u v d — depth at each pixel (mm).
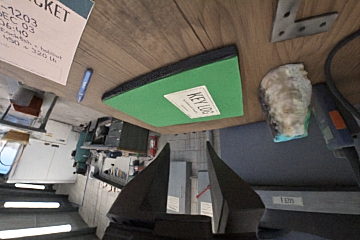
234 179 72
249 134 439
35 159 3210
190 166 1737
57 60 144
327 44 103
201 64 138
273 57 132
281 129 141
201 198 1337
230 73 144
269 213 259
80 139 3662
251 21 97
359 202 165
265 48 122
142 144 2373
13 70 158
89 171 3641
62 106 2419
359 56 107
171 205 1507
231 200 58
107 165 3067
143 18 101
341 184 231
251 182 369
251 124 448
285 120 134
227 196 61
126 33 116
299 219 219
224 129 507
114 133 2181
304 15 82
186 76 156
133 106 247
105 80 194
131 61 155
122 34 117
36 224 1967
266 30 102
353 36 85
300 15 83
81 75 180
